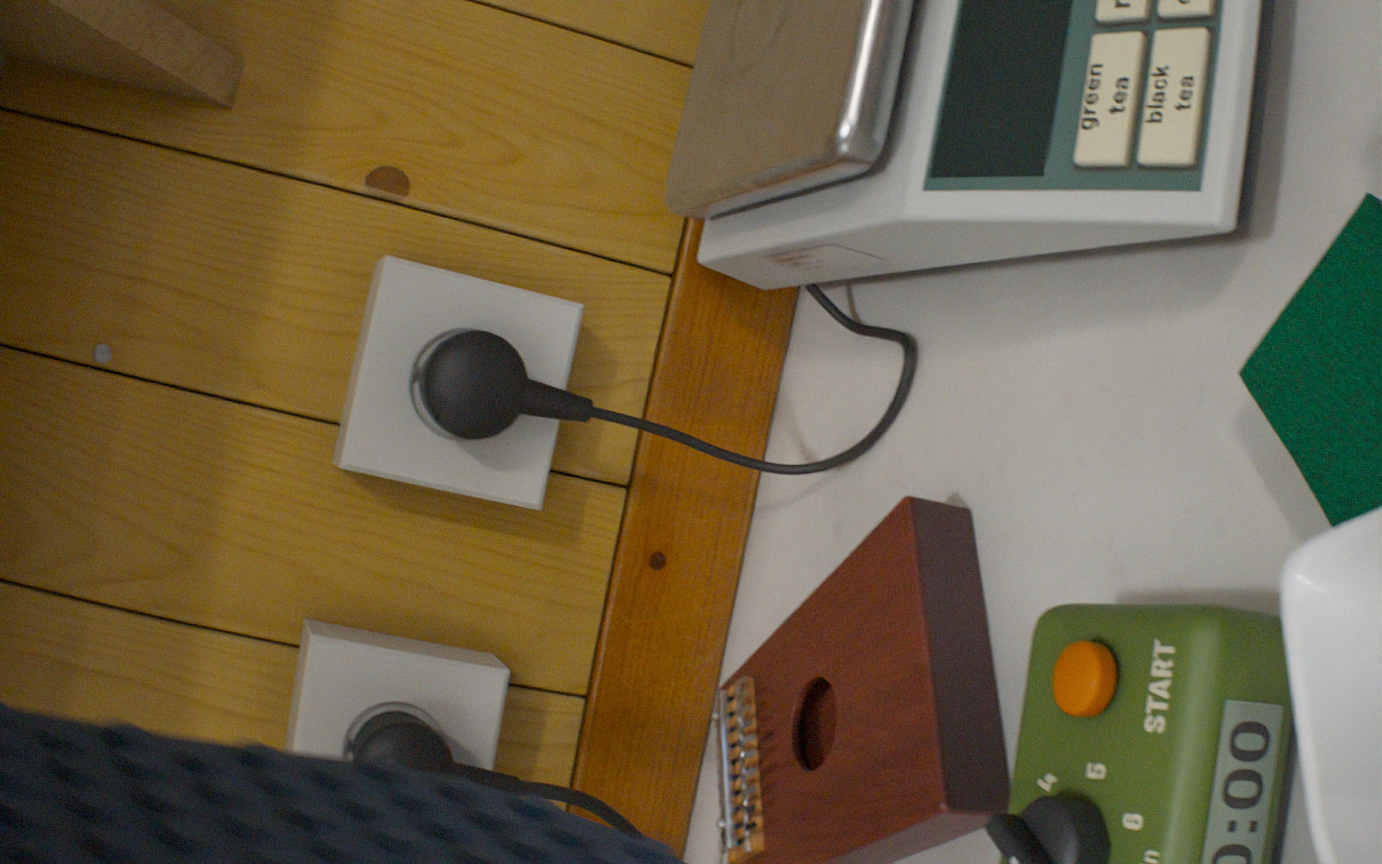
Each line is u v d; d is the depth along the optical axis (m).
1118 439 0.388
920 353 0.505
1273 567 0.320
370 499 0.536
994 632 0.423
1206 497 0.348
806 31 0.438
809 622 0.481
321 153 0.522
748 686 0.509
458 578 0.553
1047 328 0.433
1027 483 0.425
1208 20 0.332
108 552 0.487
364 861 0.059
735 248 0.516
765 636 0.572
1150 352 0.383
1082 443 0.404
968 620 0.423
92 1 0.394
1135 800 0.289
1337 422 0.280
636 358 0.585
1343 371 0.282
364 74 0.528
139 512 0.493
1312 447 0.286
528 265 0.562
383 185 0.534
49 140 0.469
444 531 0.550
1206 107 0.329
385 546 0.539
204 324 0.503
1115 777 0.298
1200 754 0.280
